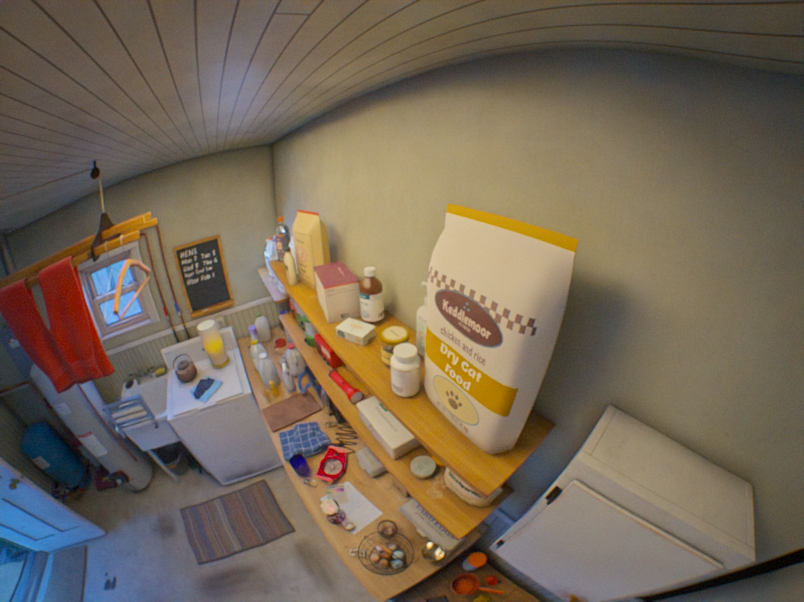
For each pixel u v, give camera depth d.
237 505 1.455
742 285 0.167
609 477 0.260
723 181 0.161
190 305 1.725
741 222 0.153
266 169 1.792
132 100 0.237
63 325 0.377
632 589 0.165
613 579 0.209
